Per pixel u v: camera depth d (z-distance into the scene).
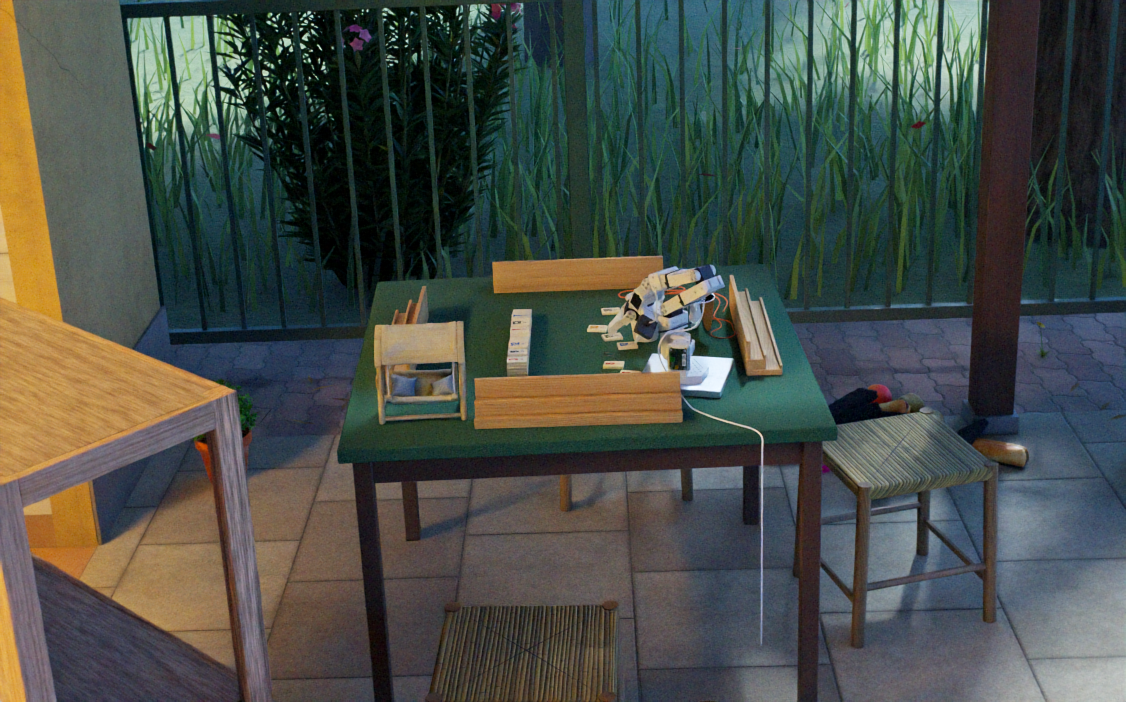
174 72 4.585
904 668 3.318
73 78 3.893
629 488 4.124
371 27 5.648
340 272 5.686
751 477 3.869
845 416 4.237
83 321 3.907
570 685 2.675
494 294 3.625
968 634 3.426
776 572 3.700
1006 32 3.957
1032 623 3.455
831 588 3.624
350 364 4.984
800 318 4.800
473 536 3.923
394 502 4.109
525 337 3.306
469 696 2.658
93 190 4.019
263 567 3.826
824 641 3.425
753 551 3.795
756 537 3.857
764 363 3.122
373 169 5.429
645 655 3.405
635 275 3.609
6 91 3.567
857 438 3.502
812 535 3.000
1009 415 4.312
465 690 2.675
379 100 5.187
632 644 3.447
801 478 2.979
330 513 4.068
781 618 3.517
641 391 2.991
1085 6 5.766
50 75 3.728
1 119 3.589
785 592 3.617
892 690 3.248
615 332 3.212
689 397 3.049
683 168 4.654
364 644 3.493
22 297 3.736
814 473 2.956
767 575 3.690
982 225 4.174
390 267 5.810
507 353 3.294
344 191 5.489
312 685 3.355
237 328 4.862
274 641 3.520
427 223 5.793
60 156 3.779
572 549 3.842
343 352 5.079
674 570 3.729
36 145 3.619
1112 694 3.202
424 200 5.576
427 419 3.008
